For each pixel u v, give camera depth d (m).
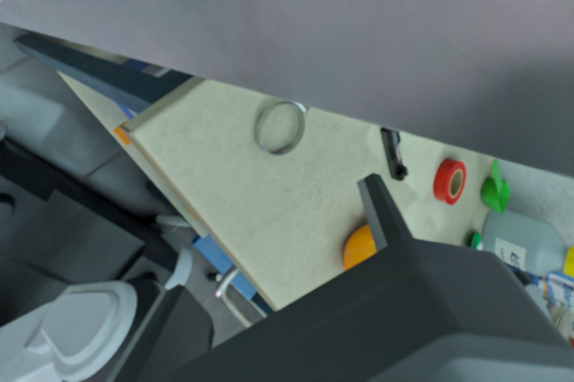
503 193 0.670
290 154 0.311
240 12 0.066
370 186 0.125
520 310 0.061
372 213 0.108
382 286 0.064
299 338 0.062
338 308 0.064
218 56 0.084
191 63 0.098
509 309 0.060
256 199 0.291
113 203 0.982
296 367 0.058
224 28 0.074
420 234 0.503
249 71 0.079
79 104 0.896
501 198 0.669
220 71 0.089
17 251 0.696
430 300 0.057
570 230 0.703
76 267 0.771
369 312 0.060
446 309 0.055
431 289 0.059
